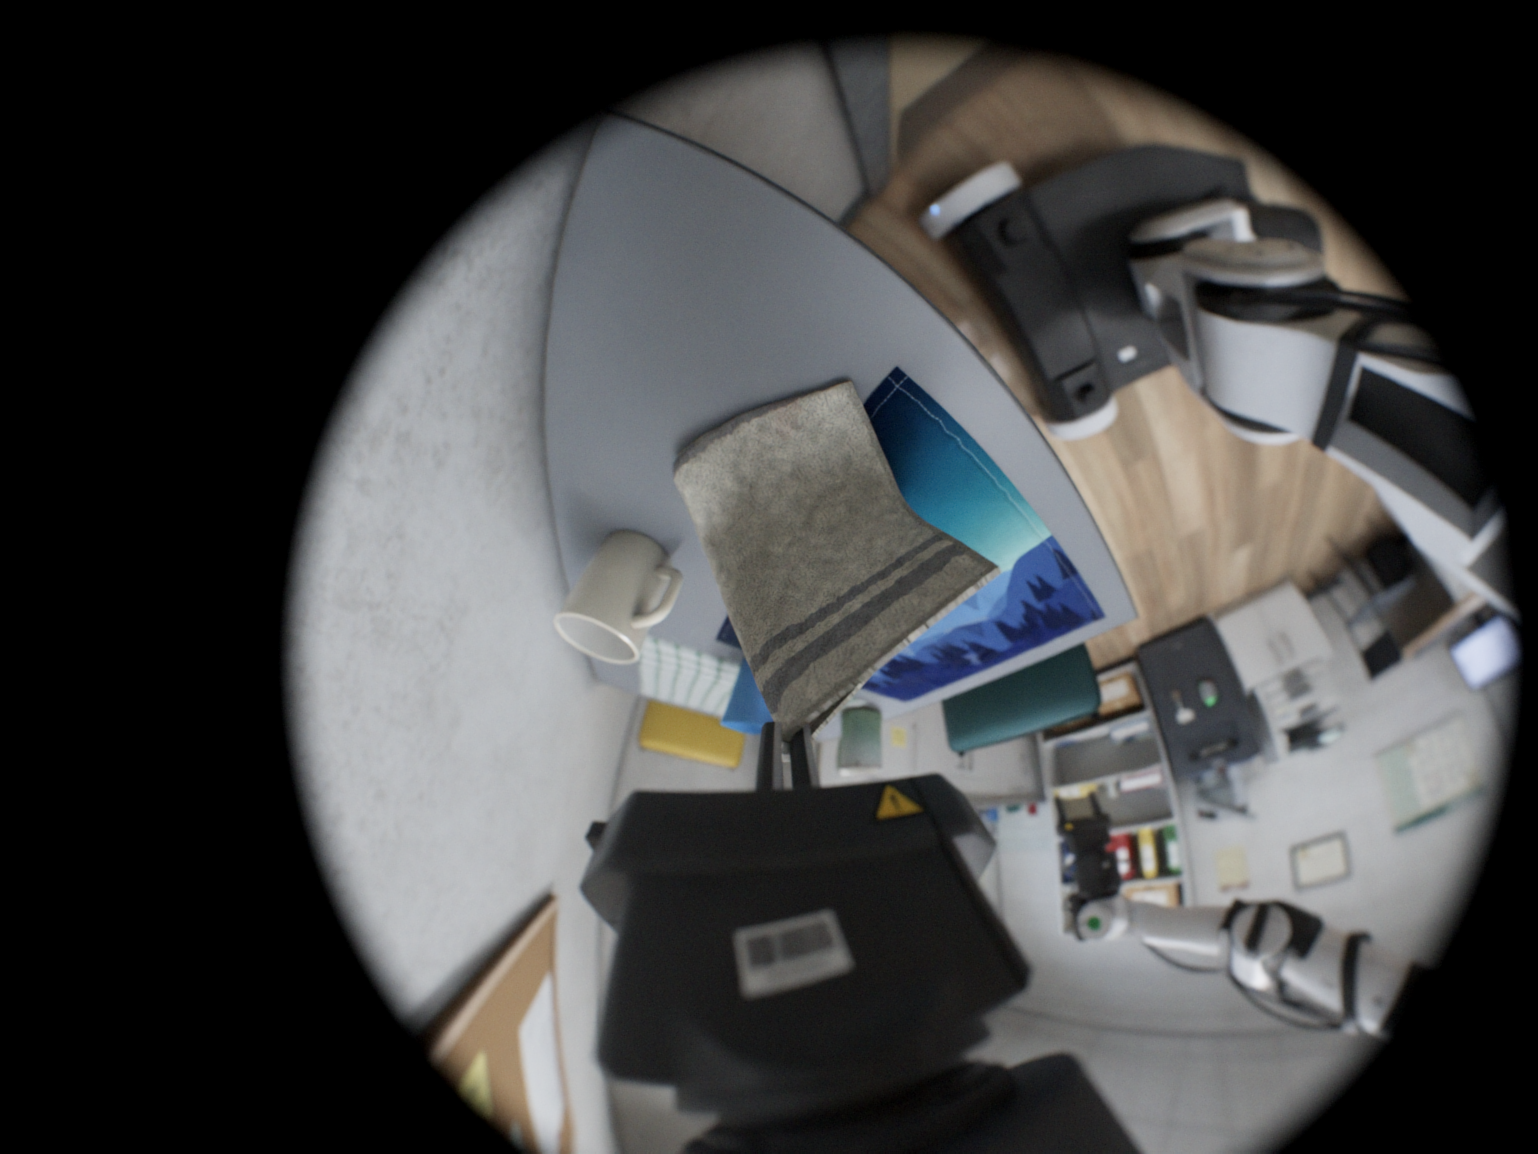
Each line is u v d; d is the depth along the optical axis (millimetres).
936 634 370
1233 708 1226
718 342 107
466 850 102
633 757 1100
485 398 55
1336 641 972
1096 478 853
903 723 1515
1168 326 237
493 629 141
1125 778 1746
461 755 111
